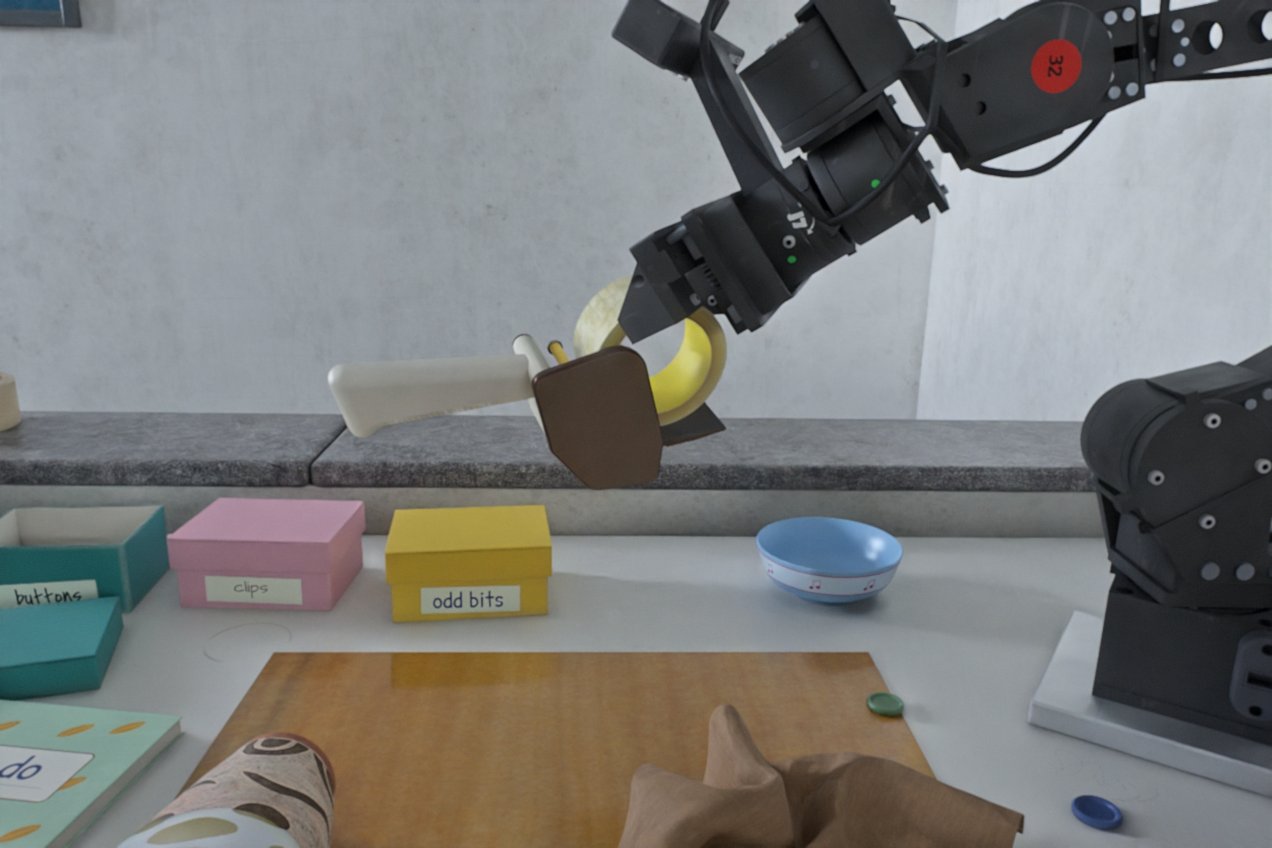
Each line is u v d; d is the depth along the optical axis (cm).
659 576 75.8
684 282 50.0
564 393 52.7
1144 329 116.1
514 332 192.3
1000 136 45.4
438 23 176.4
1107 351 124.6
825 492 86.6
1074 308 133.4
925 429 97.3
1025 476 85.6
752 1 177.4
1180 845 46.6
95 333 189.2
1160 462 50.0
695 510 86.6
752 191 51.1
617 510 86.3
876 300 193.2
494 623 67.6
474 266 188.5
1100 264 126.5
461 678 60.1
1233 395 50.1
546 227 187.0
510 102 180.6
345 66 177.8
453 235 186.7
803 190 48.5
